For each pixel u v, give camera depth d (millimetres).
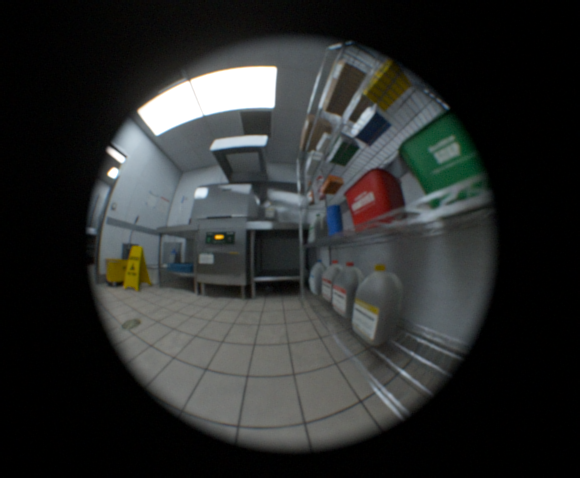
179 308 562
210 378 160
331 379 216
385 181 228
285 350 407
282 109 906
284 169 2084
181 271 956
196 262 986
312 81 469
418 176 120
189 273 950
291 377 244
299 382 219
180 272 914
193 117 606
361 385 152
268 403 124
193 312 588
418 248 276
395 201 231
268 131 1279
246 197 1135
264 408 103
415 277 278
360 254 664
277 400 139
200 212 1652
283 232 1401
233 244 1049
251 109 827
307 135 826
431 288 196
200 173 1723
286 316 765
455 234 119
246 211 1117
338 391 156
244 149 1345
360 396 111
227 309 783
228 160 1391
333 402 117
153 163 734
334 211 537
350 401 104
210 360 247
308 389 185
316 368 284
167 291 765
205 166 1746
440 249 178
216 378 171
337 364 287
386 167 379
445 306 119
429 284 208
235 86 425
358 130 250
